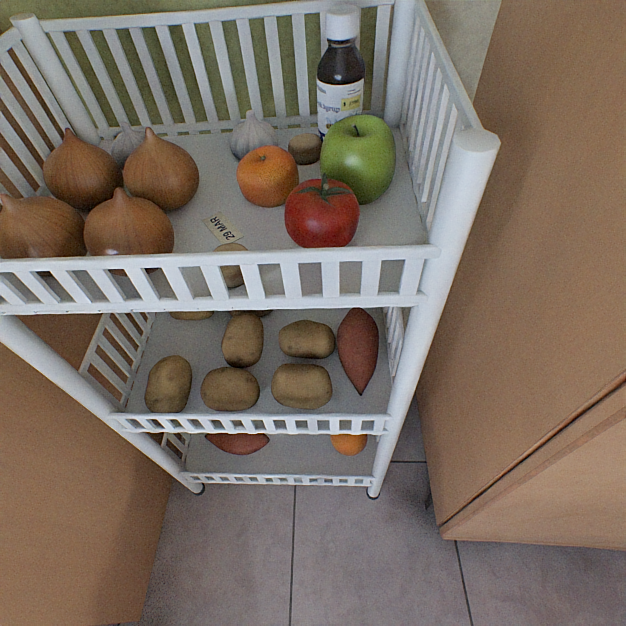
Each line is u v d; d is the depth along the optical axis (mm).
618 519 501
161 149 365
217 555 794
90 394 476
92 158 380
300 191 313
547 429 339
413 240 349
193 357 633
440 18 435
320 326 592
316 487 857
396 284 320
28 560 481
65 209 342
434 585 735
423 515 806
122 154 431
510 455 411
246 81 492
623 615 697
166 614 744
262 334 609
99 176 382
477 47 455
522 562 747
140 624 739
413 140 403
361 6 390
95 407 493
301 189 320
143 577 755
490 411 462
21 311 331
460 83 257
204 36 456
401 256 262
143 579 755
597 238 272
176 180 370
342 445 751
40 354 398
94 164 380
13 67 399
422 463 869
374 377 584
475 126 224
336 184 325
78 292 307
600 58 272
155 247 323
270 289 328
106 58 479
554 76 323
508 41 404
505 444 423
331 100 394
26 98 414
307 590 746
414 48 388
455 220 235
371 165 344
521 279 380
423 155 354
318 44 457
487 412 471
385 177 359
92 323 610
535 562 746
